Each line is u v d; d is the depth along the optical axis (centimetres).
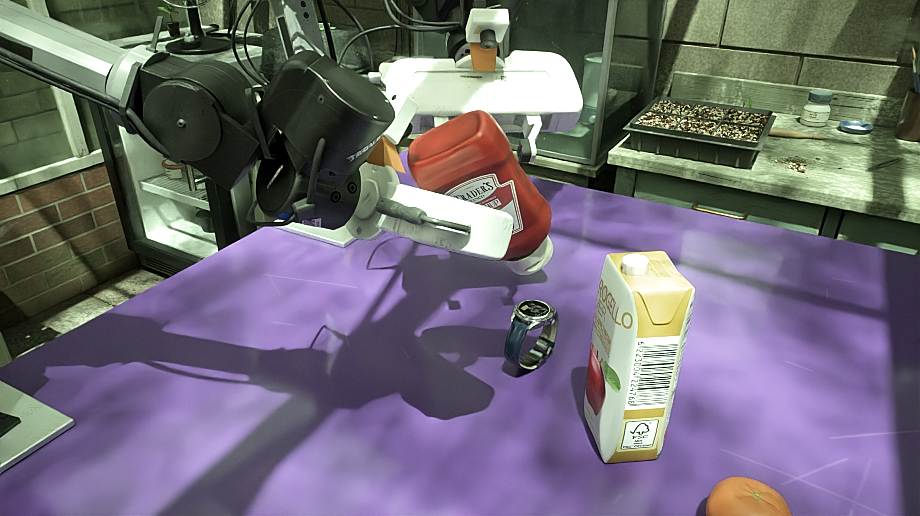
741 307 85.0
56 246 237.3
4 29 40.9
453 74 66.9
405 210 43.5
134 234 251.8
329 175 44.2
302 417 66.5
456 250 45.1
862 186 126.8
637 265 53.7
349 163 42.8
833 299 86.9
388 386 70.7
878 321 82.5
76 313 238.9
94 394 69.4
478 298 86.2
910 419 67.3
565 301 85.8
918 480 60.3
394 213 44.3
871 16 153.4
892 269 94.0
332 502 57.3
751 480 53.6
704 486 59.3
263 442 63.5
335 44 236.2
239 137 42.1
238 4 252.1
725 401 69.2
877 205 121.0
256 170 213.0
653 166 139.3
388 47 225.1
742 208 135.7
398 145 177.6
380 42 226.0
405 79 65.5
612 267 56.1
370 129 41.4
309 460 61.5
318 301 85.3
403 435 64.4
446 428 65.3
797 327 81.2
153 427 65.2
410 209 43.2
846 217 126.5
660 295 52.3
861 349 77.4
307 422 65.9
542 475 60.2
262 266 93.1
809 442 64.2
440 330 79.8
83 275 249.0
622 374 55.8
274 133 46.0
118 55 43.1
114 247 257.1
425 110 63.9
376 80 67.2
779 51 166.4
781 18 162.5
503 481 59.5
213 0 257.7
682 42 177.0
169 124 42.0
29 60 39.7
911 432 65.6
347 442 63.5
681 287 52.6
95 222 247.7
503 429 65.2
